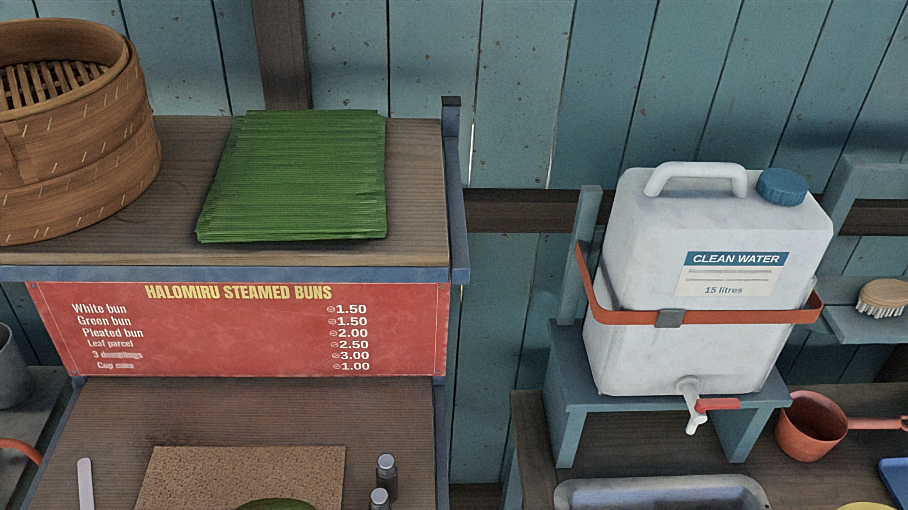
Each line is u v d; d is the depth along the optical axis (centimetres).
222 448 113.7
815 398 132.0
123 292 109.7
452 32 104.7
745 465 127.8
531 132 116.8
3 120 62.5
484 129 115.9
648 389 111.8
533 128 116.3
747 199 96.1
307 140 85.5
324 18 102.2
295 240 72.6
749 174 101.5
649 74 110.8
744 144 120.4
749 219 92.4
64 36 82.1
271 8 96.5
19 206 67.2
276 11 96.8
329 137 86.3
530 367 156.2
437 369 125.6
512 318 145.6
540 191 123.5
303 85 104.4
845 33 107.5
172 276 71.9
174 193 78.4
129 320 113.8
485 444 174.8
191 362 121.2
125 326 114.7
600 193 106.5
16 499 116.6
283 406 121.5
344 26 103.2
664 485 123.3
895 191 108.1
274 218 72.6
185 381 124.7
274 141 84.9
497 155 119.4
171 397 121.6
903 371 158.2
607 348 107.6
